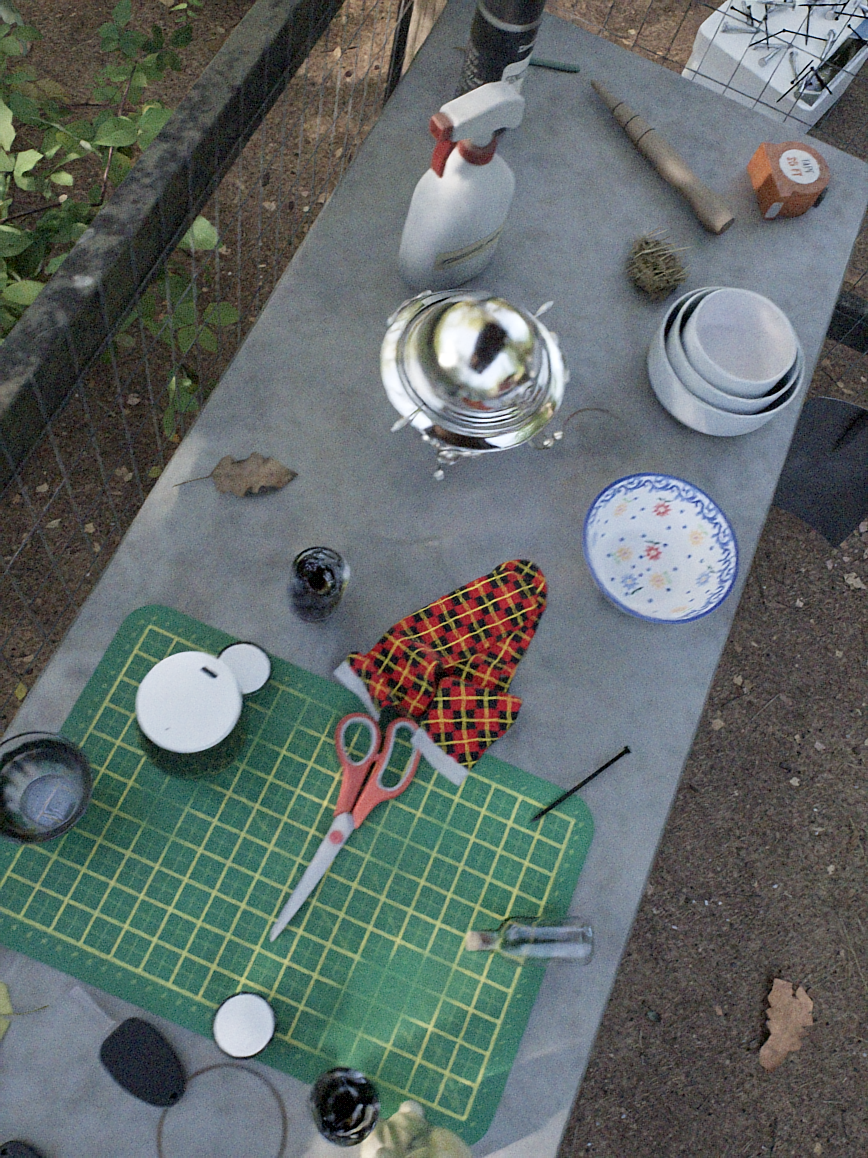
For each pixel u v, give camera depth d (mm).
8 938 803
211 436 978
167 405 1929
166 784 861
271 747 886
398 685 924
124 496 1855
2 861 821
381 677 895
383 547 969
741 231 1172
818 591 2029
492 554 985
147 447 1894
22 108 1598
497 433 935
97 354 905
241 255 2066
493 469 1016
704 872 1799
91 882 826
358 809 870
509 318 901
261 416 994
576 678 957
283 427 994
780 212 1185
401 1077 816
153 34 1503
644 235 1147
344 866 863
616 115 1183
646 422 1065
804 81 2160
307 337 1031
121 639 895
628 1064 1674
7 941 802
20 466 846
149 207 878
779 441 1084
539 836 899
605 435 1051
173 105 2161
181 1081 783
